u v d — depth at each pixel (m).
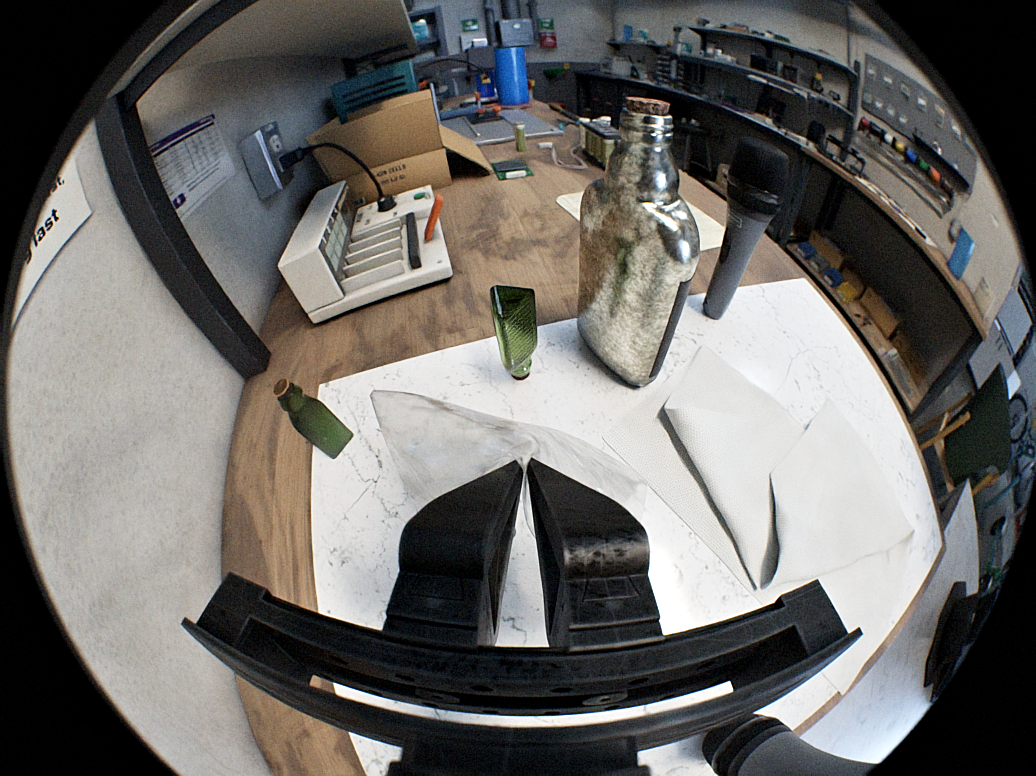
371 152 0.424
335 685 0.137
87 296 0.072
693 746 0.095
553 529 0.077
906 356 0.955
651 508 0.202
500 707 0.052
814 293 0.308
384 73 0.479
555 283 0.336
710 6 1.099
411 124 0.402
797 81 0.899
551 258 0.362
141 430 0.138
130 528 0.096
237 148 0.269
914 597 0.083
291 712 0.114
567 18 2.393
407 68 0.486
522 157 0.585
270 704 0.114
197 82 0.122
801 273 0.335
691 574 0.172
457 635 0.051
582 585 0.062
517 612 0.172
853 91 0.581
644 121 0.115
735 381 0.241
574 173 0.514
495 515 0.079
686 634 0.050
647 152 0.128
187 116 0.138
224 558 0.188
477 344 0.294
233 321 0.255
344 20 0.226
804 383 0.239
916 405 0.832
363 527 0.208
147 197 0.107
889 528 0.133
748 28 0.960
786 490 0.184
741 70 1.267
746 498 0.186
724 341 0.274
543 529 0.110
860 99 0.583
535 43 2.620
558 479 0.108
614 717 0.123
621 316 0.208
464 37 2.416
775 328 0.279
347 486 0.227
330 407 0.270
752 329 0.280
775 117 1.265
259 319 0.359
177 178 0.164
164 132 0.112
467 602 0.058
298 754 0.086
